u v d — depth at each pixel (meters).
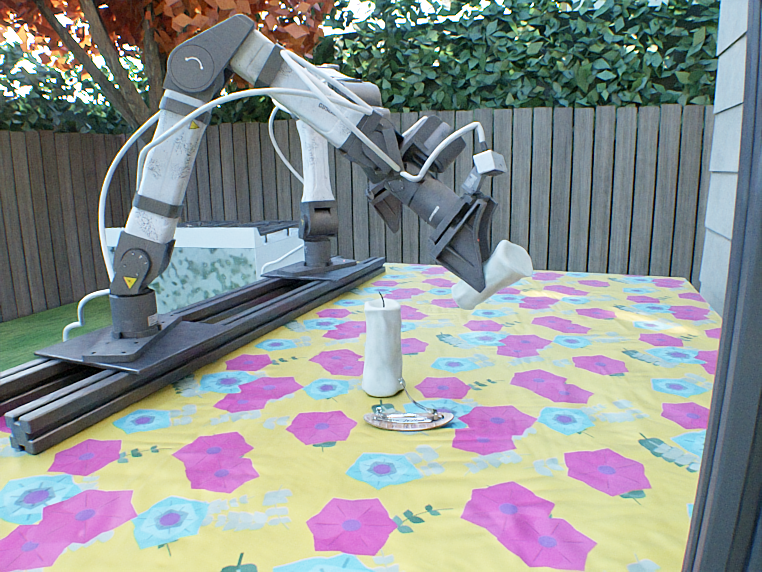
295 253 2.100
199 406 0.637
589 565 0.364
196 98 0.668
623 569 0.357
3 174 4.281
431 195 0.734
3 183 4.288
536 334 0.896
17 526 0.405
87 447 0.536
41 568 0.360
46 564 0.364
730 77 1.191
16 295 4.477
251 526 0.415
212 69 0.653
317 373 0.740
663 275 3.949
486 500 0.446
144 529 0.409
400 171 0.714
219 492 0.462
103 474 0.487
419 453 0.525
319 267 1.235
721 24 1.269
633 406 0.614
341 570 0.367
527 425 0.577
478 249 0.710
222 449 0.536
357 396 0.663
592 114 3.890
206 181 5.196
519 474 0.483
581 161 3.988
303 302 1.056
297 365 0.772
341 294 1.208
